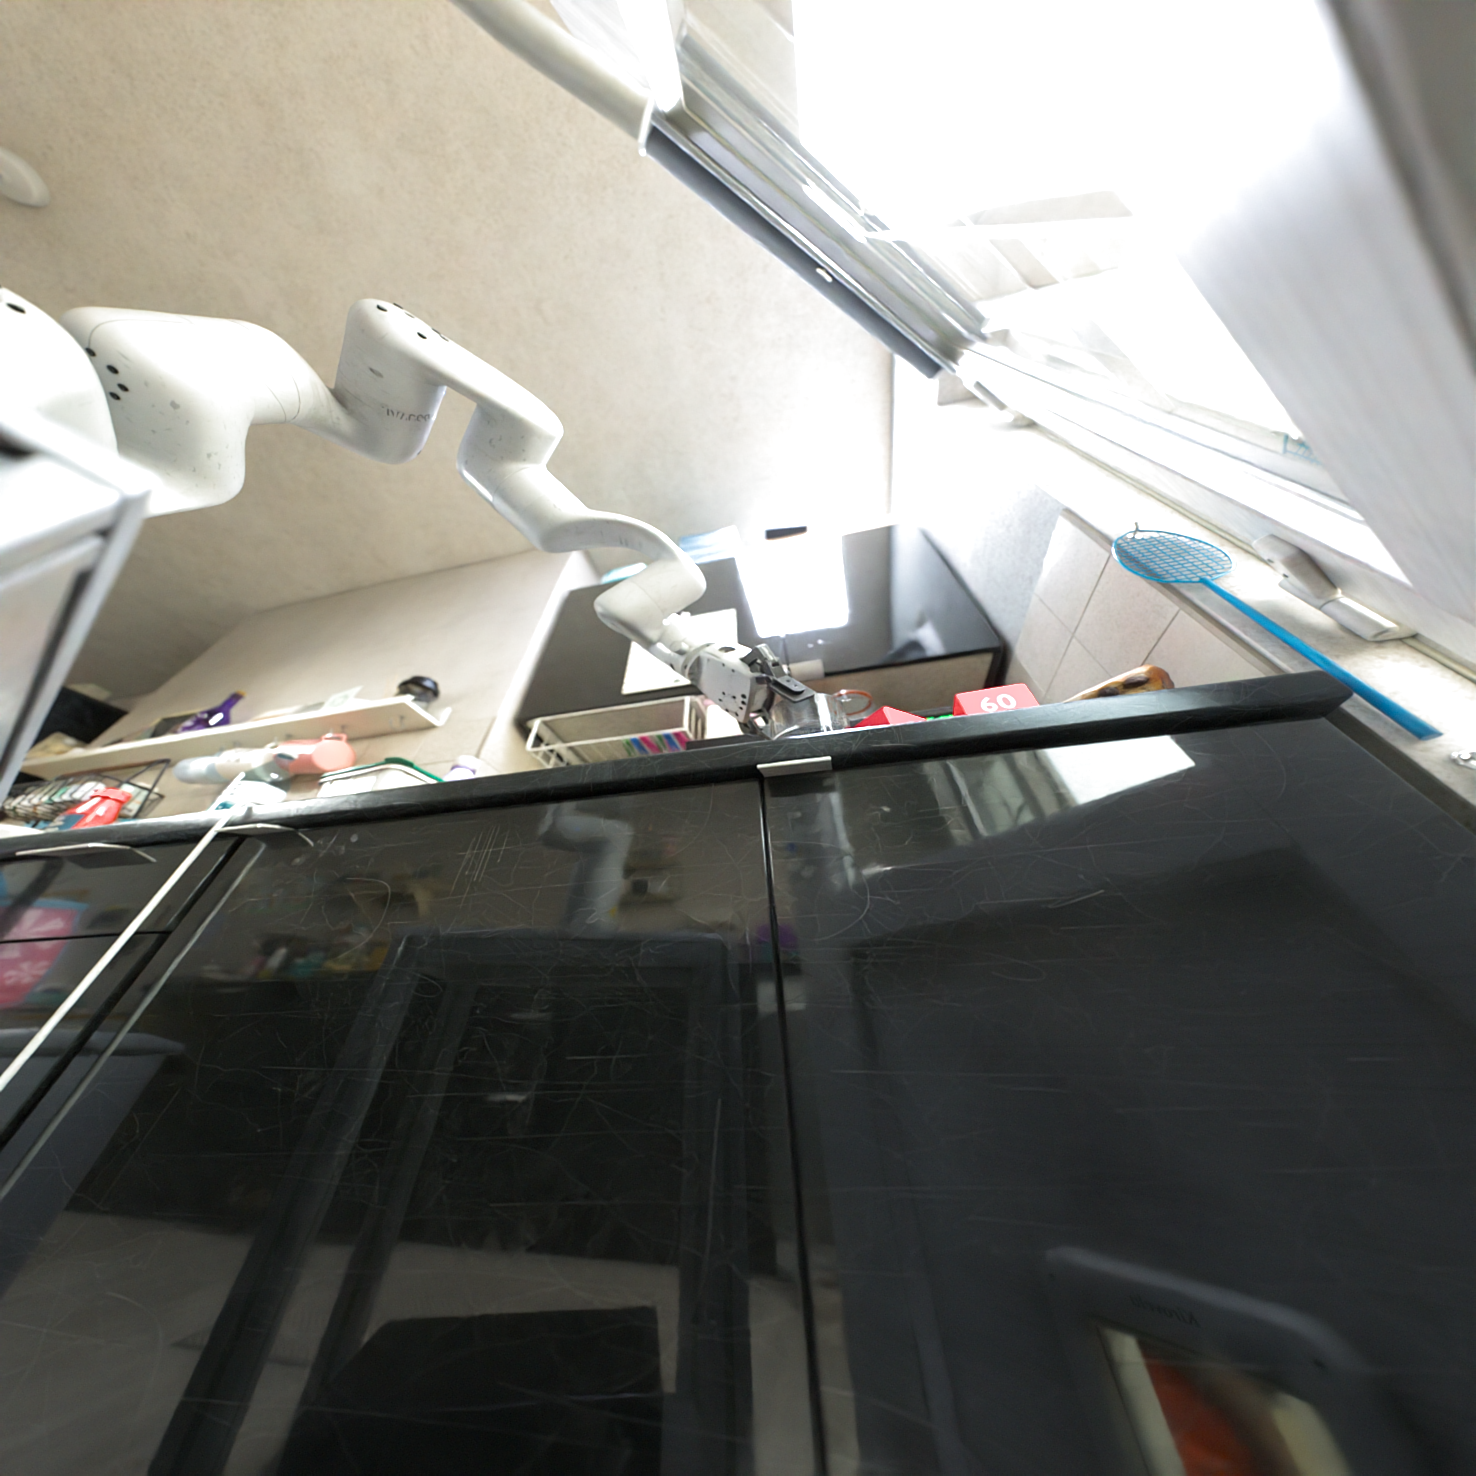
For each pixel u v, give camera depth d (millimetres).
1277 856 323
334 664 1550
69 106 986
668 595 601
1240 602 476
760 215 788
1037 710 427
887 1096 285
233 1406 259
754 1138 286
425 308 1256
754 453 1564
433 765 1052
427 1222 294
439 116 998
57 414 312
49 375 297
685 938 379
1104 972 302
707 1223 265
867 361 1355
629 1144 297
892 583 1186
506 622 1470
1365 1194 222
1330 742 367
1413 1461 179
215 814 610
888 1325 228
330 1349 266
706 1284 250
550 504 569
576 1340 247
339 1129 342
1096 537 633
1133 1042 276
